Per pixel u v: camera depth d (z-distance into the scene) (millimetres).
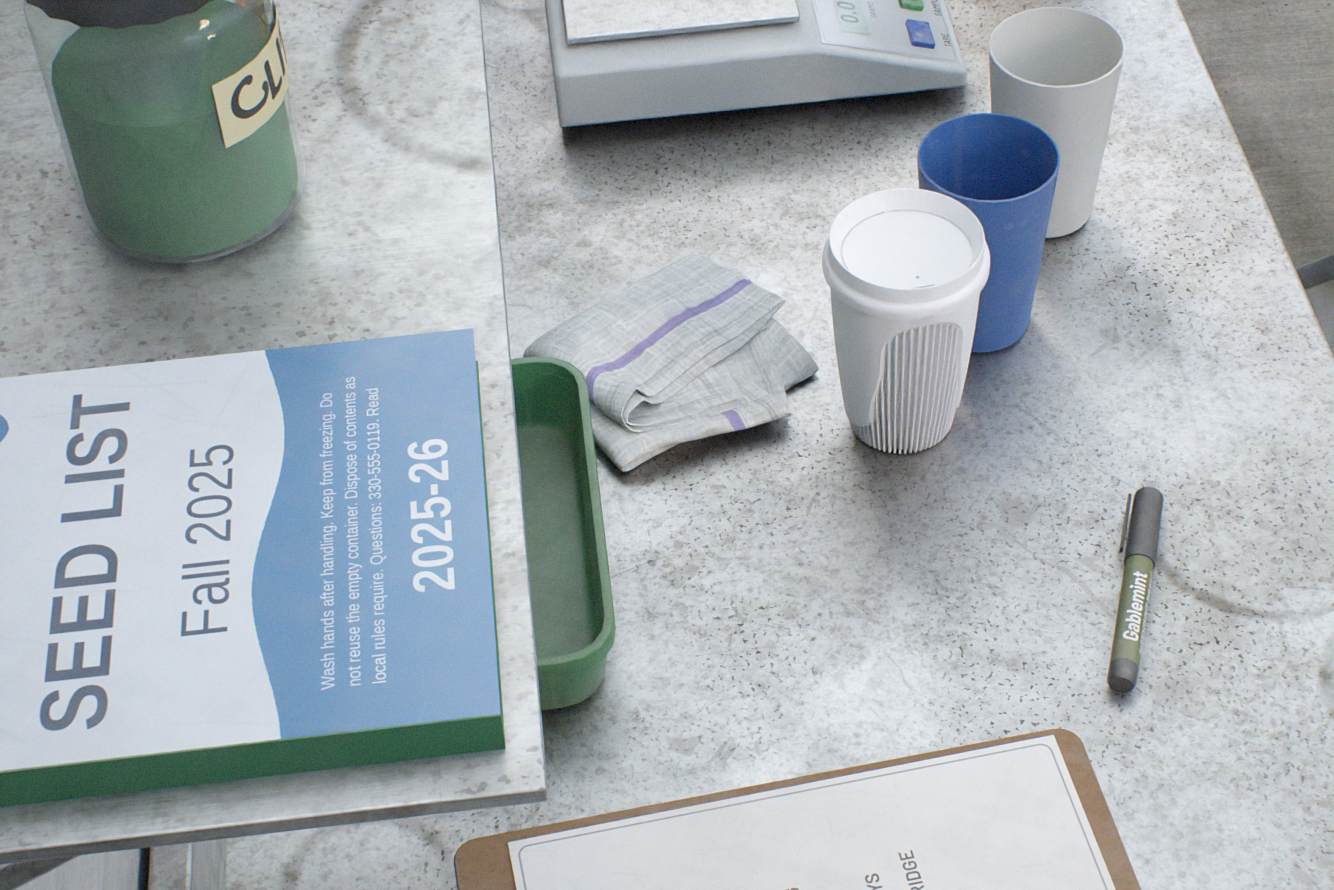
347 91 833
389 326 747
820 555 1297
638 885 1148
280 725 620
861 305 1255
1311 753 1192
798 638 1257
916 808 1173
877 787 1183
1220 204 1490
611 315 1409
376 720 620
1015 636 1252
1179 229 1475
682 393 1374
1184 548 1291
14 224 789
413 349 719
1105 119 1414
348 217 785
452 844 1174
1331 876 1141
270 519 672
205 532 669
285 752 620
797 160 1536
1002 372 1392
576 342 1390
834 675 1239
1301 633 1246
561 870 1156
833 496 1328
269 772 625
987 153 1377
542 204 1515
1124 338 1408
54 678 634
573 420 1351
